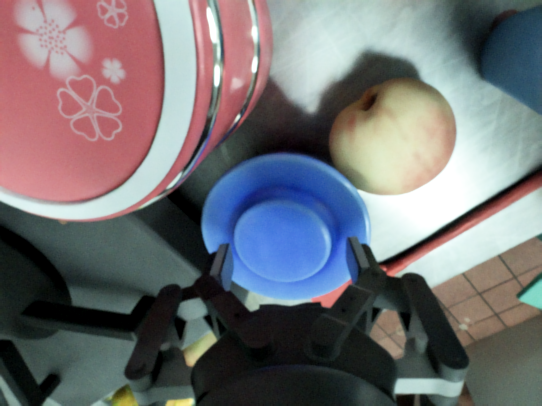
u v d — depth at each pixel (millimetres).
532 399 1202
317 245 220
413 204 289
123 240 265
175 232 279
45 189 138
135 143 121
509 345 1398
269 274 240
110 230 262
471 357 1485
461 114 246
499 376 1341
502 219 283
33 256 280
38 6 99
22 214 268
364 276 167
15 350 328
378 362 121
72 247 278
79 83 110
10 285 288
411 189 208
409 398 1815
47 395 376
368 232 221
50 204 143
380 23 226
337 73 246
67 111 115
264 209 213
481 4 212
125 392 418
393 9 221
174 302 160
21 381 338
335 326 128
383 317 1542
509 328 1450
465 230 281
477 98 239
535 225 281
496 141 252
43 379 402
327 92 254
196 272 272
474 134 252
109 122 117
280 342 134
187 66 107
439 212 289
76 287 303
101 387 389
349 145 202
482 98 239
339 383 90
